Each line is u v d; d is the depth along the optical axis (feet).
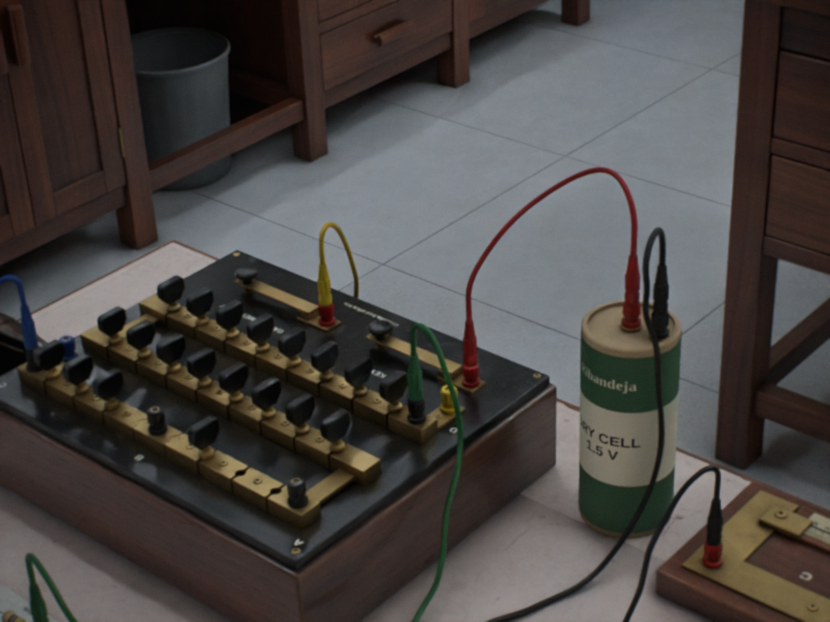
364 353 3.924
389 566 3.501
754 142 7.379
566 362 9.206
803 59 7.040
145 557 3.633
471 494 3.673
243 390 3.804
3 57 9.183
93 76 9.841
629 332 3.507
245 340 3.922
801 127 7.190
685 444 8.478
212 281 4.261
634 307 3.481
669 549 3.653
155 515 3.524
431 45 12.335
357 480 3.471
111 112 10.039
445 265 10.238
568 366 9.169
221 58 10.980
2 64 9.191
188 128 11.055
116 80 9.978
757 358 7.950
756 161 7.415
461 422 3.473
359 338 3.985
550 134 11.878
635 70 12.858
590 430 3.591
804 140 7.208
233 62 11.932
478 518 3.729
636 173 11.265
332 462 3.504
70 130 9.861
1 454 3.890
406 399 3.745
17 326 4.353
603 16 13.918
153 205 10.547
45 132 9.718
